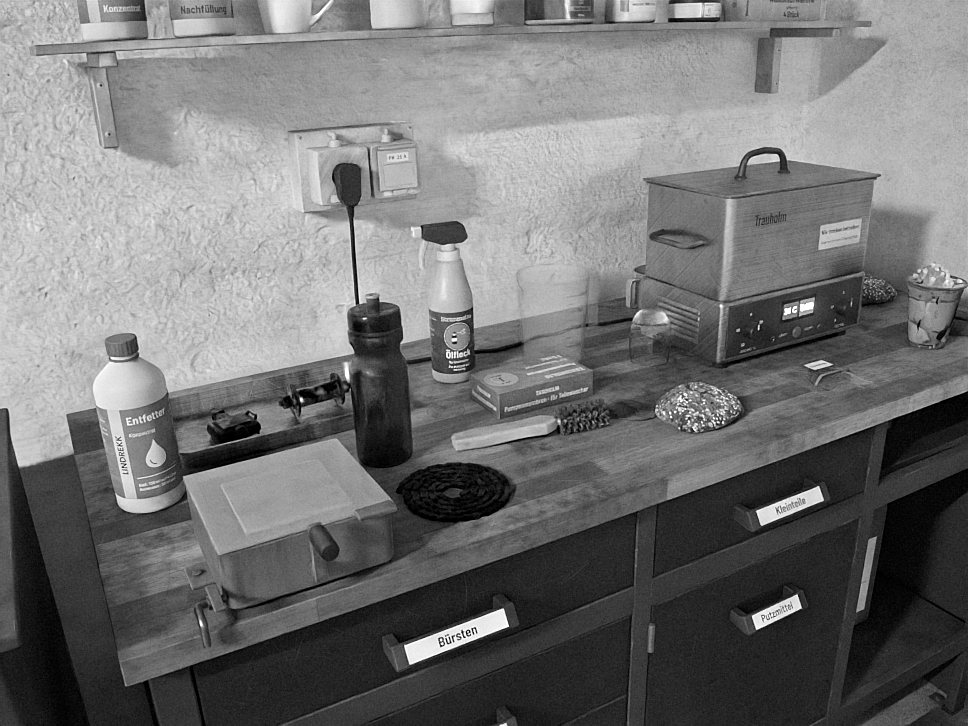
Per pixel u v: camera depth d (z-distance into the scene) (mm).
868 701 1513
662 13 1591
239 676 840
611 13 1379
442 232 1247
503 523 940
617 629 1101
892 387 1252
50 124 1163
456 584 942
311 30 1296
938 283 1344
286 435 1121
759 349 1352
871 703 1521
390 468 1067
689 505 1095
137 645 763
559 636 1050
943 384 1259
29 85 1134
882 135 1736
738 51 1709
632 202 1687
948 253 1656
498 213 1549
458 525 939
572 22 1297
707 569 1154
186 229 1291
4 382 1223
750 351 1342
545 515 953
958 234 1631
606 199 1654
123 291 1272
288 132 1326
